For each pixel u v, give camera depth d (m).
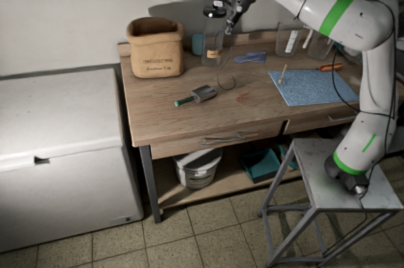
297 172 1.819
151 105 1.142
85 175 1.161
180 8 1.332
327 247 1.620
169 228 1.648
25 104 1.144
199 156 1.537
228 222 1.698
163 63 1.208
